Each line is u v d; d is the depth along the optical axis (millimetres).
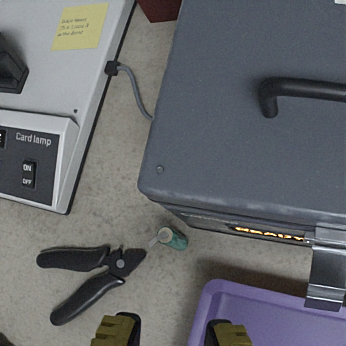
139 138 426
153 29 461
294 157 239
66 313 382
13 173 412
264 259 359
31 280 415
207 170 251
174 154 260
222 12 281
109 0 454
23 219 438
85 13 458
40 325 398
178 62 278
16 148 410
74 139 407
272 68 258
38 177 401
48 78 445
